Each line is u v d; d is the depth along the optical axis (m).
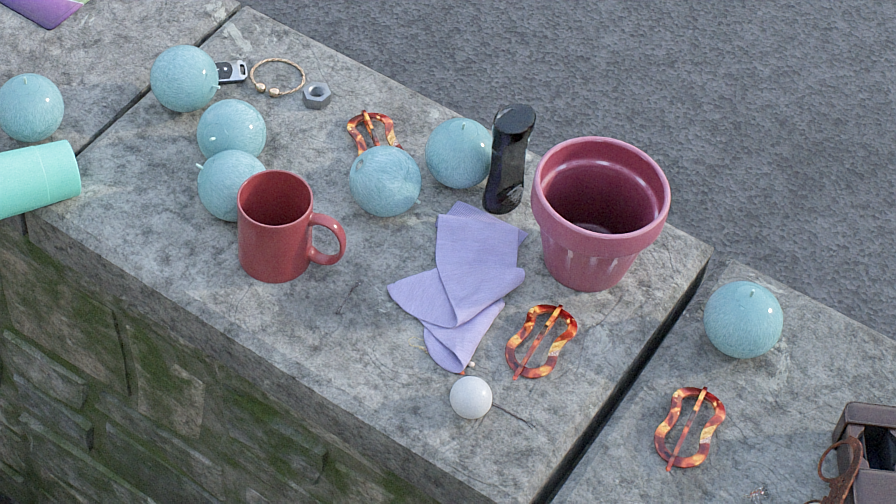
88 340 2.006
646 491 1.593
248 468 1.952
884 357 1.700
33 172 1.785
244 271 1.773
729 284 1.680
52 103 1.863
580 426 1.649
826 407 1.657
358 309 1.739
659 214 1.668
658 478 1.602
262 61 1.991
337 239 1.803
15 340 2.151
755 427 1.641
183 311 1.758
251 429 1.864
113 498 2.285
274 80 1.973
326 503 1.883
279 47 2.012
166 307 1.778
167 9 2.057
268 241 1.707
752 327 1.645
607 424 1.653
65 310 1.996
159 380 1.957
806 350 1.706
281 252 1.721
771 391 1.670
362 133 1.913
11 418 2.339
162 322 1.807
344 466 1.796
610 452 1.622
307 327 1.724
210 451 1.995
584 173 1.764
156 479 2.142
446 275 1.757
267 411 1.830
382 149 1.791
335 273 1.771
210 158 1.798
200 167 1.791
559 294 1.754
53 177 1.792
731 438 1.632
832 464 1.612
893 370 1.689
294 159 1.885
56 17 2.041
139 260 1.784
